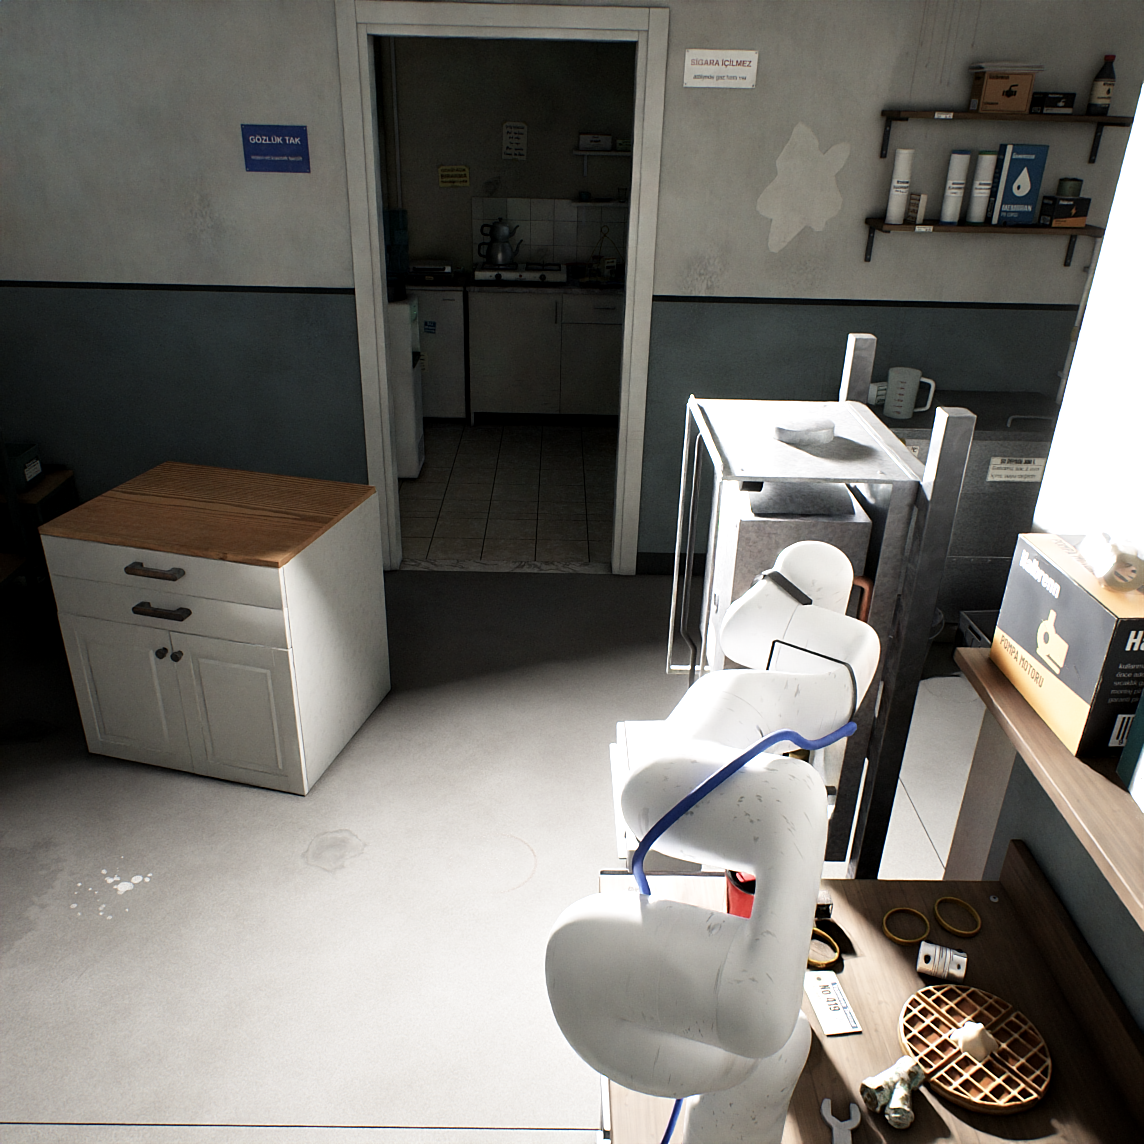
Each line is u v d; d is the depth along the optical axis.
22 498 3.886
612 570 4.451
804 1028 0.891
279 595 2.711
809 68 3.559
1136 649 0.945
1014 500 3.662
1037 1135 1.127
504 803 3.003
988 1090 1.158
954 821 2.976
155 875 2.697
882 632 1.510
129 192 3.735
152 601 2.839
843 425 1.629
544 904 2.633
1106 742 0.993
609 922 0.676
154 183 3.722
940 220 3.638
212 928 2.532
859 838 1.641
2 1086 2.121
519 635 3.935
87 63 3.543
